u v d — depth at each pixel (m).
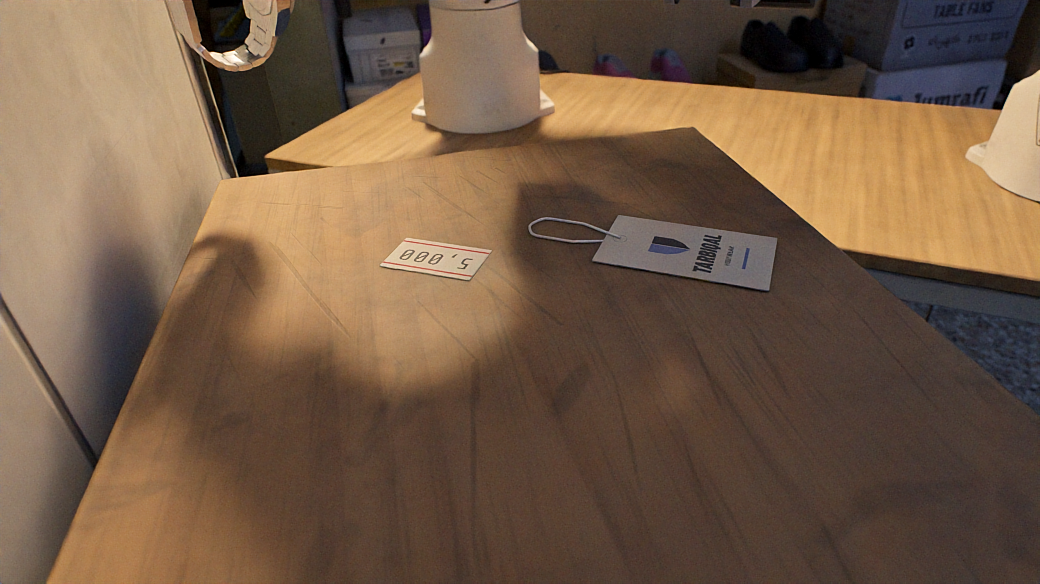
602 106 0.879
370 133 0.827
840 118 0.812
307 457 0.204
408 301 0.272
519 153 0.398
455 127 0.815
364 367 0.239
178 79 0.376
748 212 0.326
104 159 0.270
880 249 0.556
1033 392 1.272
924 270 0.543
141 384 0.235
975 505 0.181
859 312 0.255
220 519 0.186
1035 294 0.519
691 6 1.942
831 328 0.248
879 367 0.229
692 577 0.167
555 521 0.182
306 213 0.342
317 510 0.188
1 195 0.199
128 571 0.174
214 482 0.197
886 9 1.743
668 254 0.293
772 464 0.195
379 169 0.386
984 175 0.666
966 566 0.166
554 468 0.197
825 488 0.188
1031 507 0.180
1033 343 1.392
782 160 0.714
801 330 0.247
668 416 0.213
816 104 0.856
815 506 0.183
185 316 0.269
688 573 0.167
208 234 0.327
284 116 1.325
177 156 0.356
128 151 0.294
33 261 0.210
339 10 1.187
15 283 0.200
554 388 0.226
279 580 0.170
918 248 0.555
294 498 0.191
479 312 0.264
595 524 0.180
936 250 0.552
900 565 0.167
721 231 0.308
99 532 0.184
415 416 0.217
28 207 0.212
